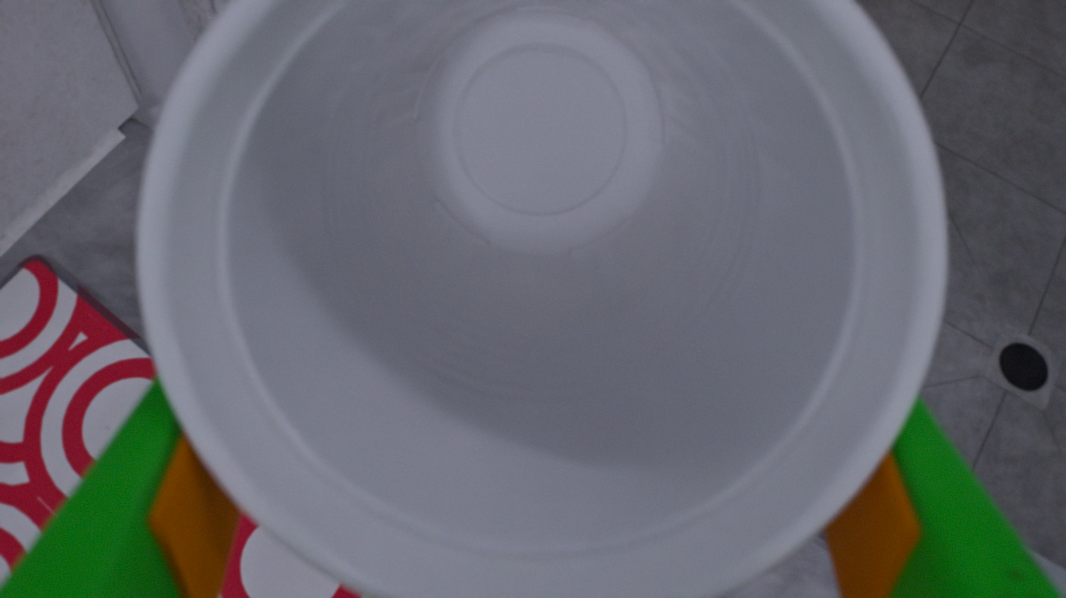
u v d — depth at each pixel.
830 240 0.091
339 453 0.096
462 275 0.149
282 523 0.086
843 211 0.086
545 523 0.099
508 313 0.143
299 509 0.088
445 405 0.115
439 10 0.113
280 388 0.093
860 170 0.081
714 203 0.129
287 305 0.100
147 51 0.435
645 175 0.163
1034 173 1.390
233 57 0.073
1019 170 1.393
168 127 0.074
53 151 0.403
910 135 0.073
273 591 0.322
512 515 0.100
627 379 0.121
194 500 0.086
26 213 0.406
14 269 0.392
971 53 1.524
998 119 1.447
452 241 0.156
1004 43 1.539
